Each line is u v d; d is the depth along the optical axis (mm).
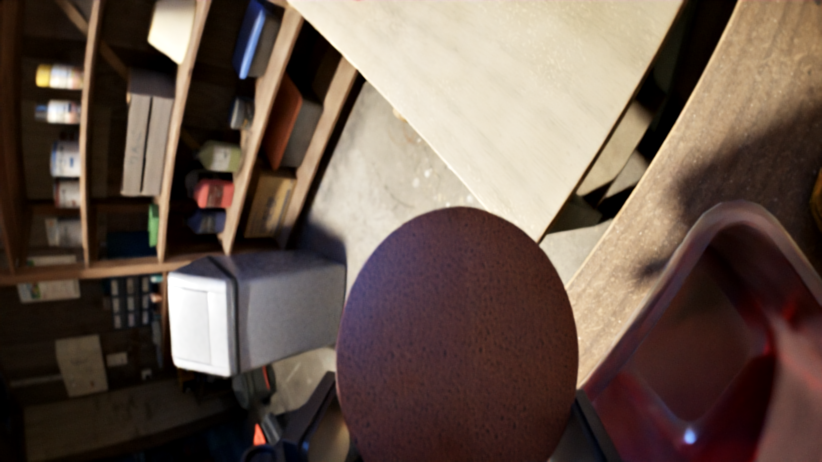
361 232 1566
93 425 1619
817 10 85
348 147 1611
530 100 299
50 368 1335
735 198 148
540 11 284
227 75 1398
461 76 346
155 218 1200
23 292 1009
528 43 295
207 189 1346
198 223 1427
